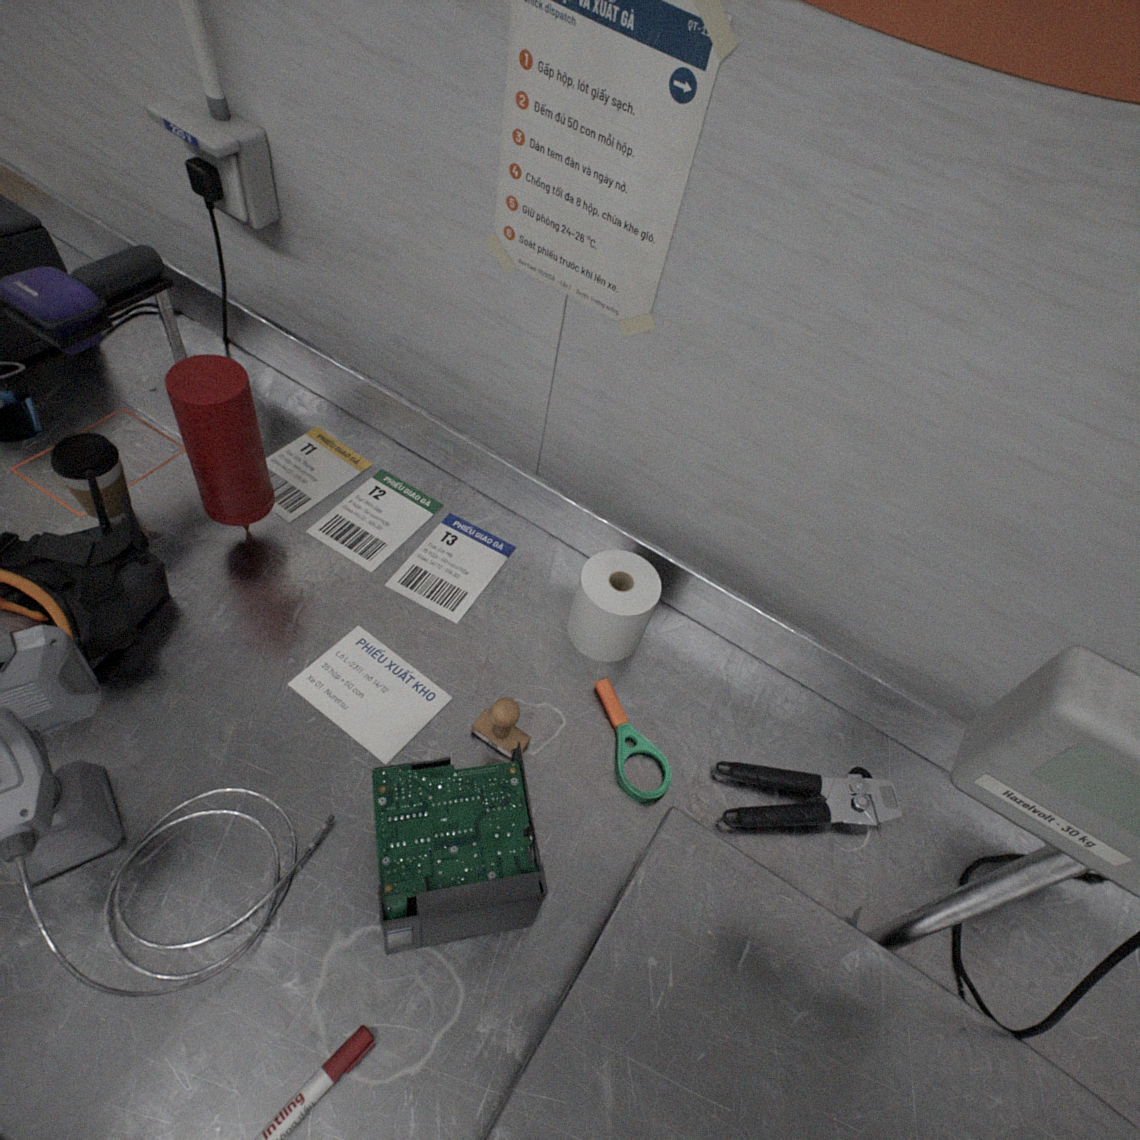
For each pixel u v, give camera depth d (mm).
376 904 737
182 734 802
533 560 1015
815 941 711
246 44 898
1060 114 560
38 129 1217
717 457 911
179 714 814
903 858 855
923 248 651
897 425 766
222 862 736
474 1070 672
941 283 661
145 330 1149
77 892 703
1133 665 799
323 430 1089
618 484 1030
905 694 888
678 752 884
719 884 727
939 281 661
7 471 959
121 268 867
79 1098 628
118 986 668
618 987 661
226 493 855
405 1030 681
